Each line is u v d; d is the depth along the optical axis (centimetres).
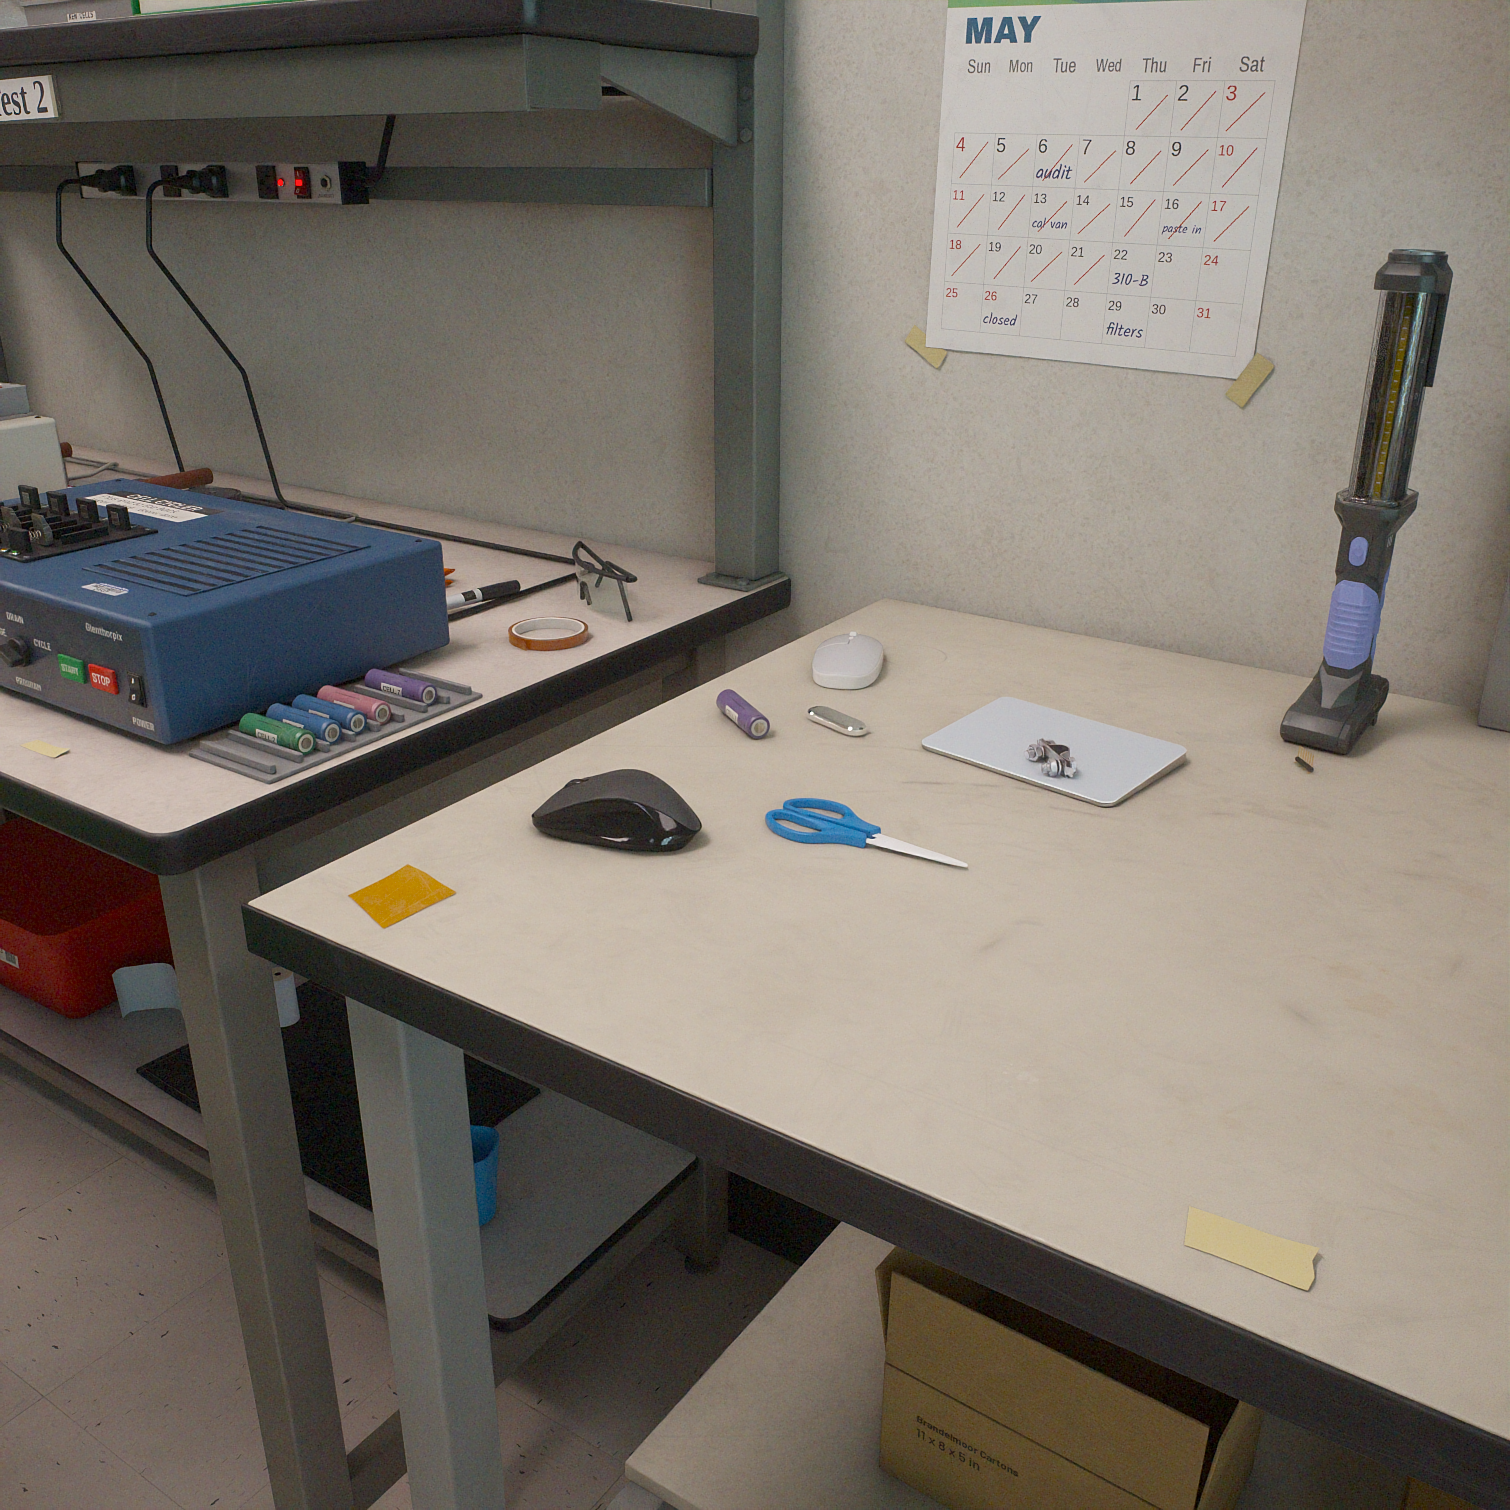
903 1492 126.2
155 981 196.0
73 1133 203.3
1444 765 102.0
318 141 166.1
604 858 87.8
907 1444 125.1
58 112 135.9
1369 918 81.2
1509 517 108.4
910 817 93.5
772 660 122.7
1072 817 93.6
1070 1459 113.7
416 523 168.1
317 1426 121.9
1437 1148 62.2
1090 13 113.7
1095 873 86.2
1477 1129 63.4
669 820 88.0
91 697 105.4
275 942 81.4
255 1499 147.8
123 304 196.9
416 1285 92.6
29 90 137.3
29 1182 193.5
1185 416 119.9
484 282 158.7
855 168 129.4
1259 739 106.4
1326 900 83.2
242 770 99.1
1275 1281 54.7
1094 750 102.1
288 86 117.7
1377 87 104.2
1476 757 103.4
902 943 78.4
